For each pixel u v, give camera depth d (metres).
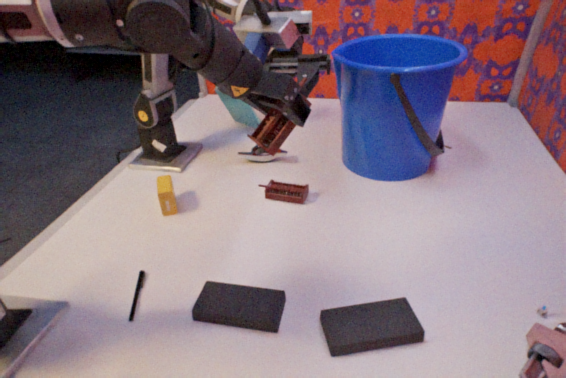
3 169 2.713
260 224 0.811
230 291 0.637
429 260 0.707
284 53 0.648
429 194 0.873
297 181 0.941
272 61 0.653
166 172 1.004
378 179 0.925
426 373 0.536
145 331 0.610
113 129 3.191
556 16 1.063
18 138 3.109
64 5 0.365
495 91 1.254
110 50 3.970
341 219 0.813
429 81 0.786
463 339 0.576
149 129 0.995
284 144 1.105
